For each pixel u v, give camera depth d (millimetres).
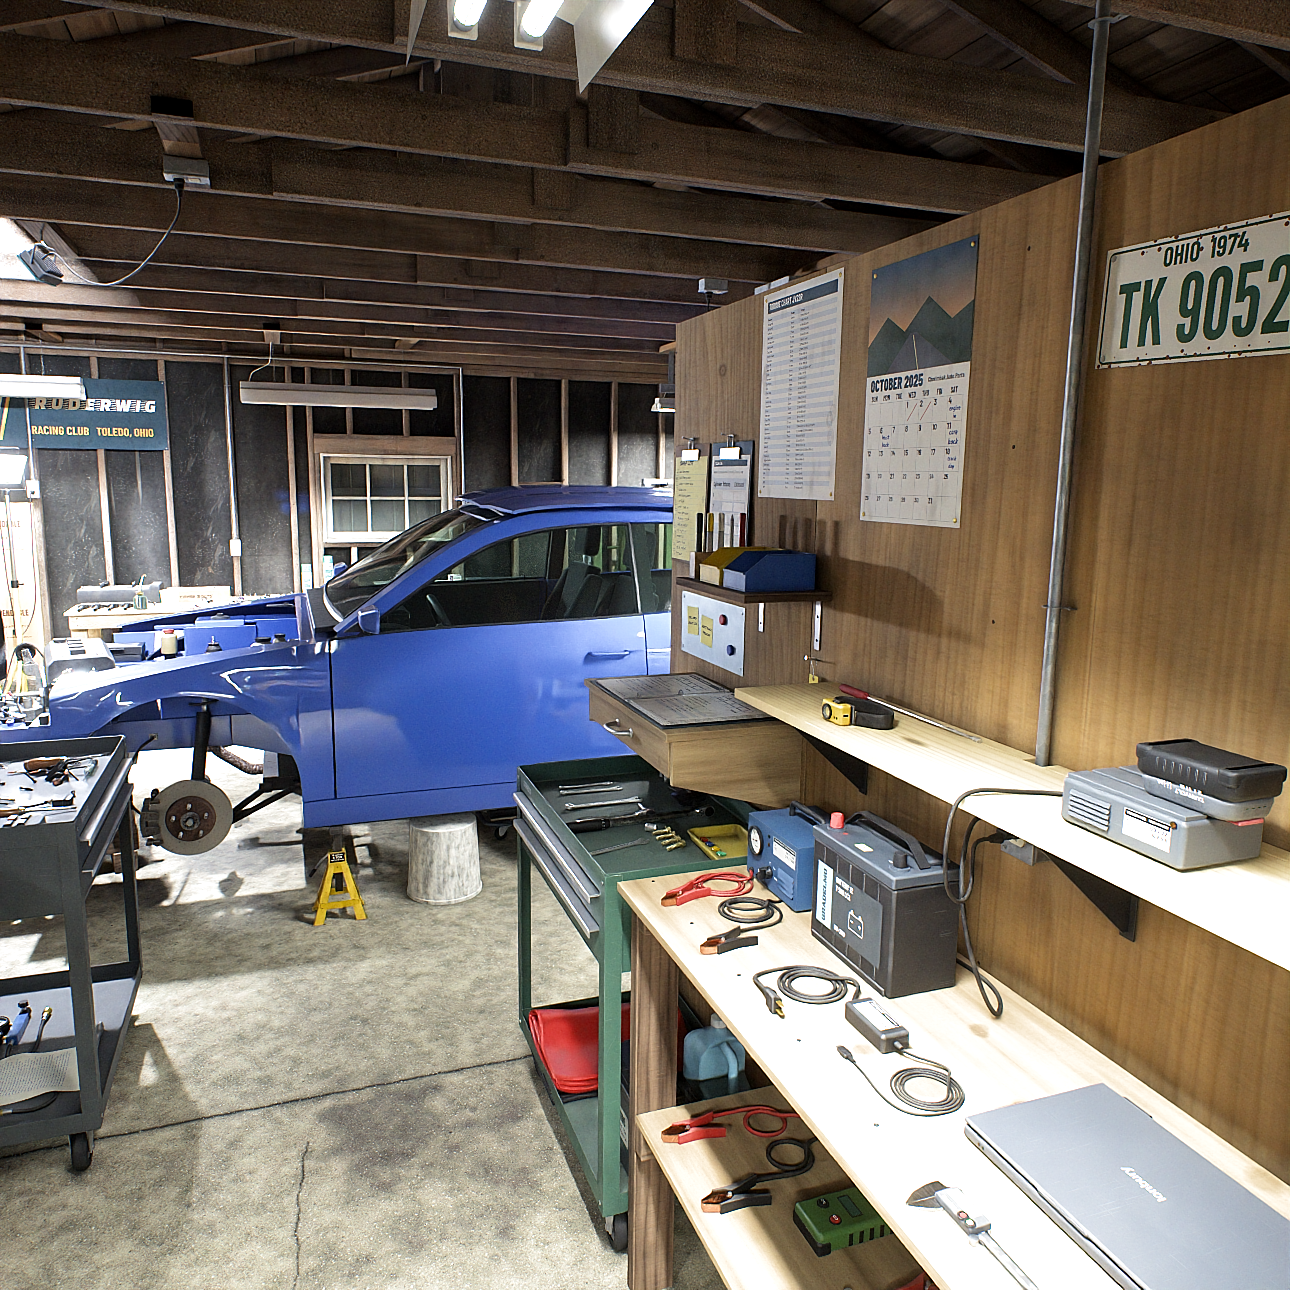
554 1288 2057
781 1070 1308
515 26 1110
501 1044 2938
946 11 3785
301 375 7057
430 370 7270
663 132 2688
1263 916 938
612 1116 2037
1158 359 1242
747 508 2339
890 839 1589
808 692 1901
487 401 7533
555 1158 2450
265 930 3650
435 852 3867
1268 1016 1142
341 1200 2299
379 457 7243
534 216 3197
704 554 2235
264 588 7198
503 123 2582
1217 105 3821
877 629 1862
